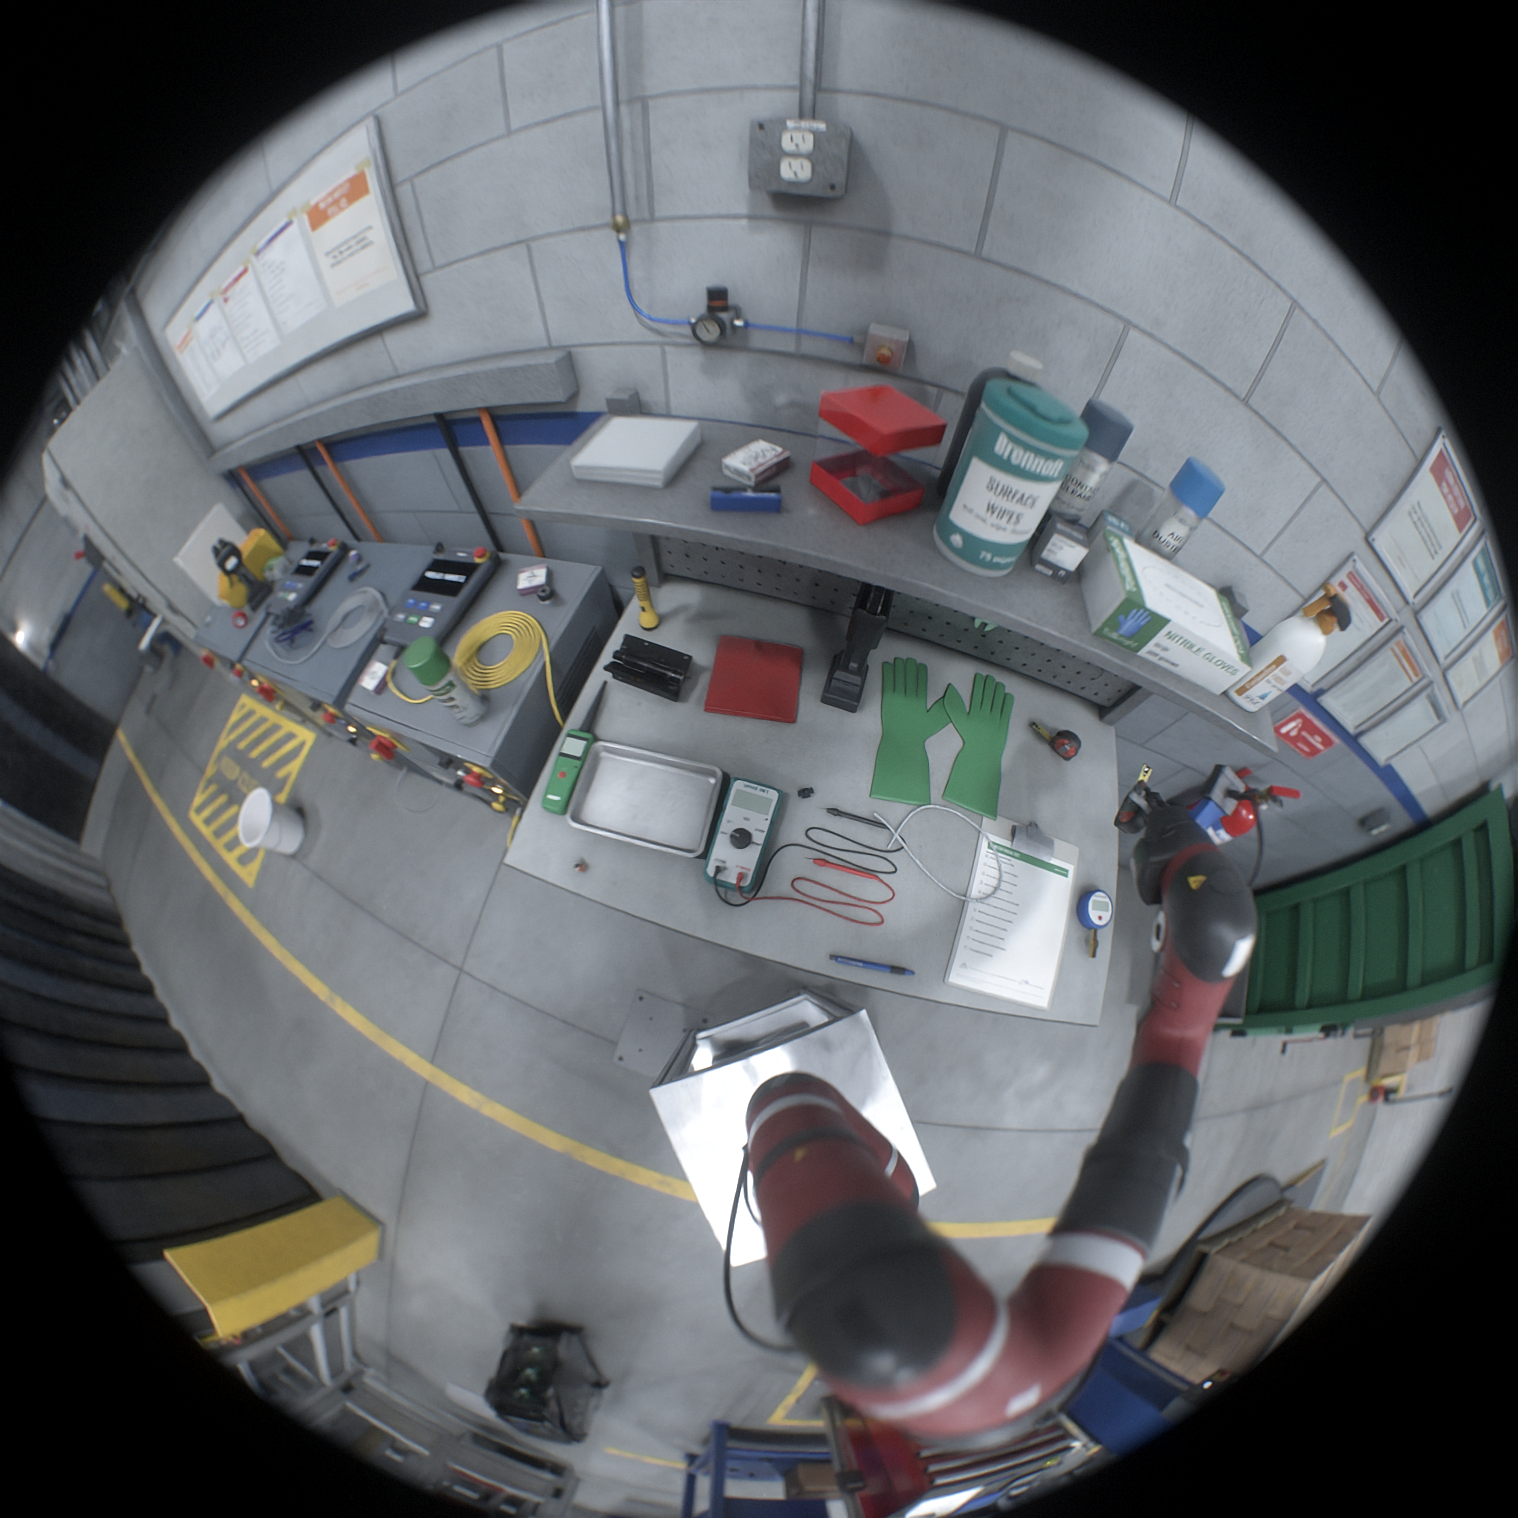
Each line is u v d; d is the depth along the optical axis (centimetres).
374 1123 118.4
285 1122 108.8
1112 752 84.4
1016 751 84.2
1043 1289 13.0
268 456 78.3
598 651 105.3
